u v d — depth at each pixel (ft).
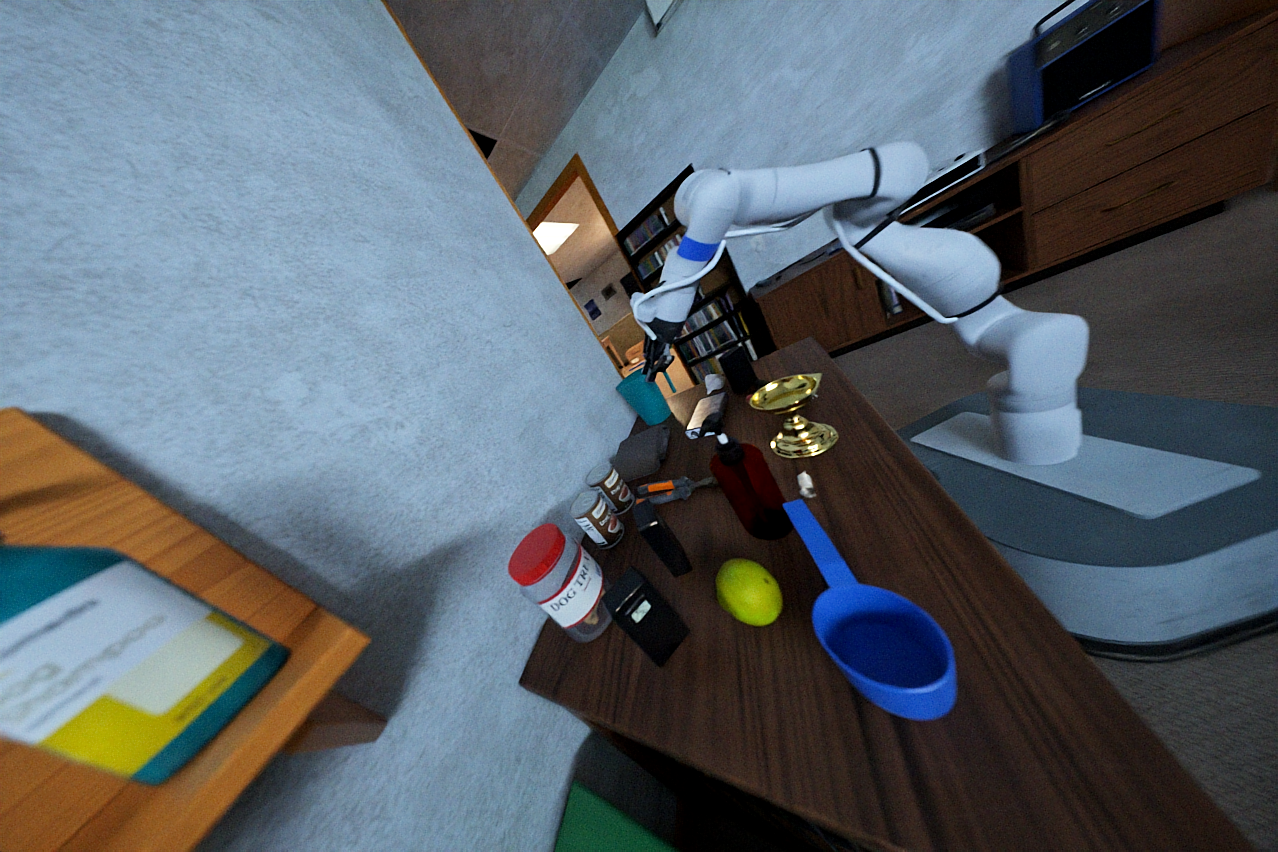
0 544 0.532
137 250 1.018
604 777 1.746
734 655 1.021
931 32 4.192
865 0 4.241
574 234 13.342
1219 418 1.597
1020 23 3.921
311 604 1.024
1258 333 2.462
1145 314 3.096
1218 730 1.426
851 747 0.723
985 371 3.669
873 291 4.967
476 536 1.618
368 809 1.013
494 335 2.229
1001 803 0.567
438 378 1.750
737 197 1.240
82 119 1.017
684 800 2.135
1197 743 1.431
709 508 1.648
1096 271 3.862
